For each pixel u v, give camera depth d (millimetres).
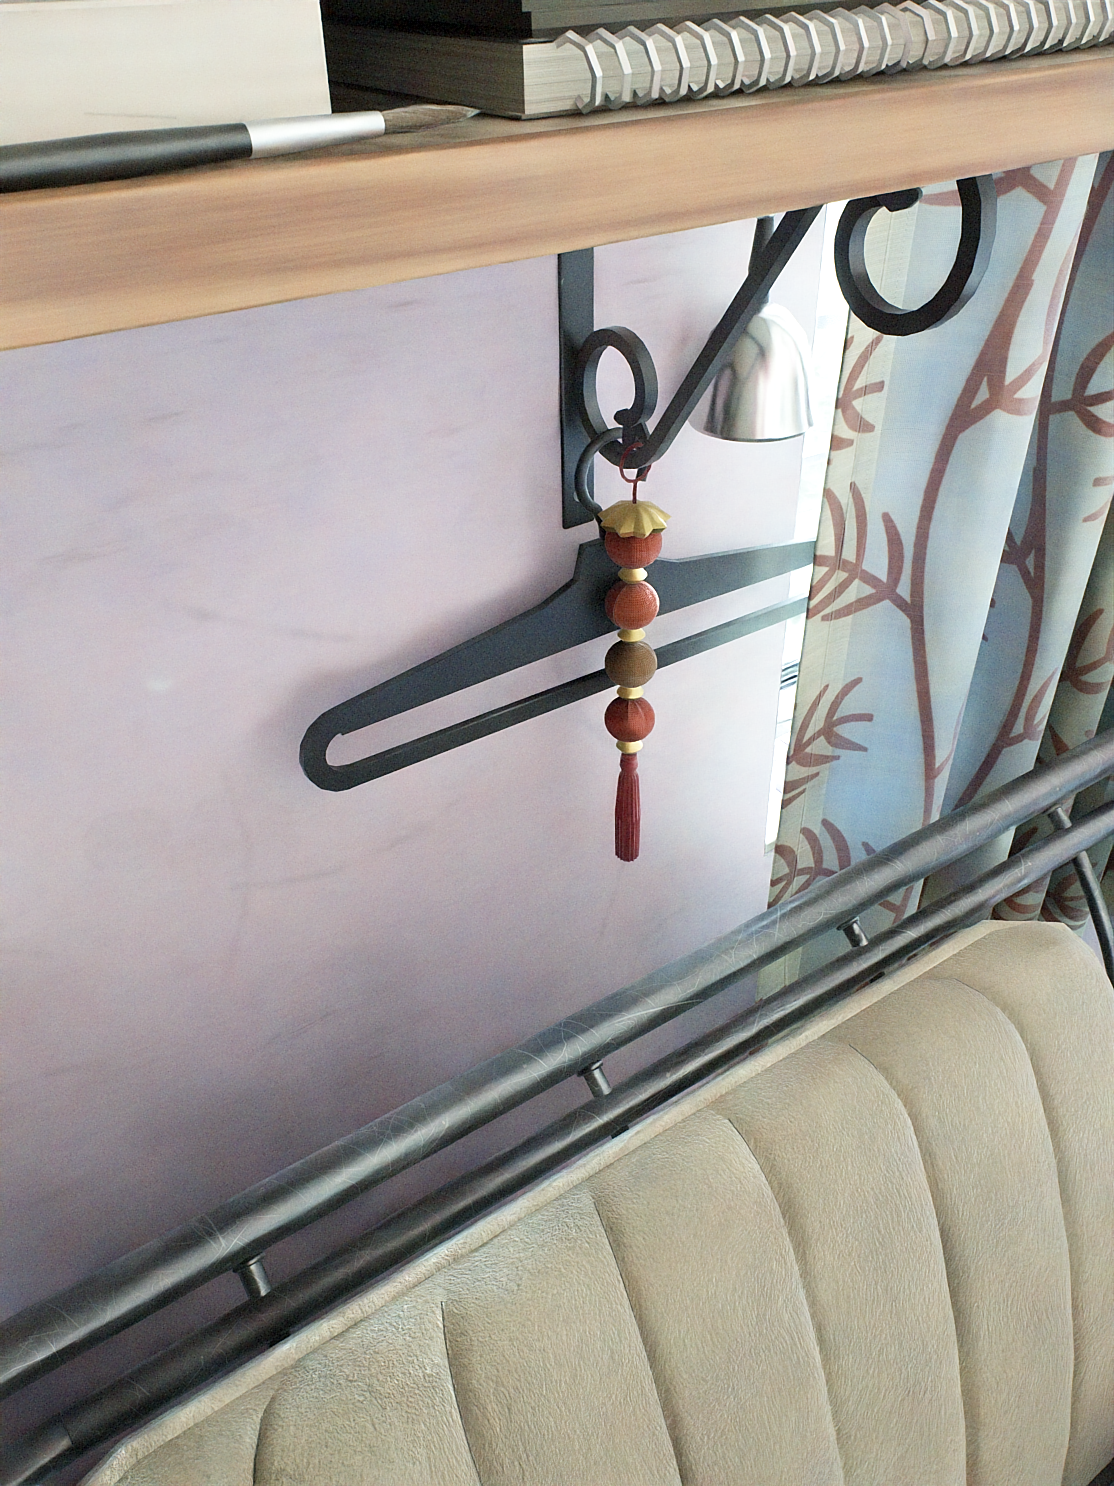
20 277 199
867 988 662
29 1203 731
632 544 680
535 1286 513
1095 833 760
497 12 284
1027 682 912
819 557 761
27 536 555
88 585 582
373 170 225
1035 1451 699
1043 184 657
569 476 715
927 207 679
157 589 602
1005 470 748
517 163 240
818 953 984
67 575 574
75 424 546
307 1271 520
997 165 317
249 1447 461
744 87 290
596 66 256
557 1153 572
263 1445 463
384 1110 881
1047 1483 725
